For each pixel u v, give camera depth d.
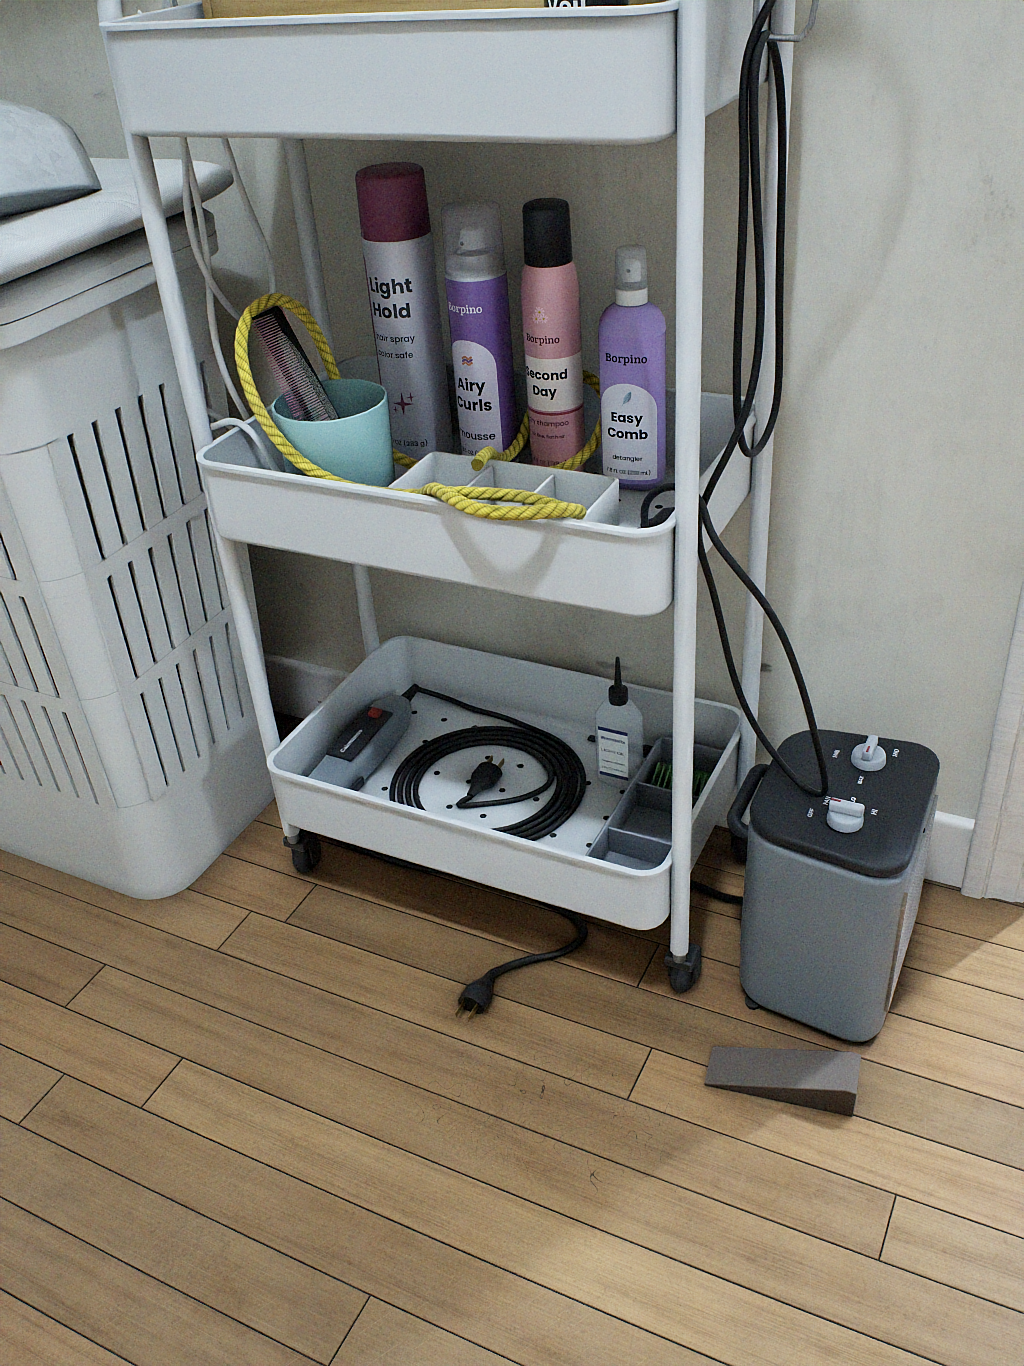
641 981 1.084
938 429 0.930
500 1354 0.819
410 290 0.968
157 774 1.134
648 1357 0.810
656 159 0.914
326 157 1.038
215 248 1.023
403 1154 0.954
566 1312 0.840
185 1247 0.899
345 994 1.095
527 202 0.902
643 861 1.059
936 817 1.121
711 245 0.932
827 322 0.924
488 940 1.139
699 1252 0.870
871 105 0.827
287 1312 0.853
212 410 1.070
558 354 0.943
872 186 0.856
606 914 1.003
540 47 0.643
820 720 1.129
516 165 0.966
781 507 1.028
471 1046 1.038
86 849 1.202
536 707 1.240
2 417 0.886
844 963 0.956
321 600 1.341
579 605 0.840
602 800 1.134
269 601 1.380
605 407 0.950
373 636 1.245
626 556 0.799
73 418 0.930
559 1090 0.994
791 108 0.851
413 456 1.050
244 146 1.069
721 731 1.149
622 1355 0.812
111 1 0.773
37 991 1.121
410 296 0.971
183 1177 0.949
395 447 1.054
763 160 0.880
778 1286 0.844
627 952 1.114
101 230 0.886
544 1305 0.845
